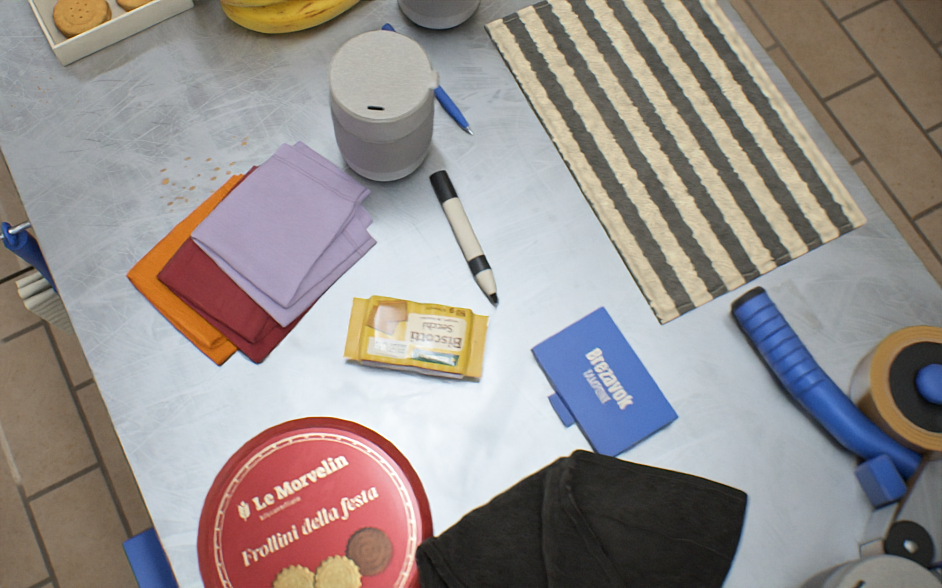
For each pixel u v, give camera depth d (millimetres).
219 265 1015
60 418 1846
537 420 983
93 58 1130
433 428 980
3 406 1854
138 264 1029
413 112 953
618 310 1023
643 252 1041
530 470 966
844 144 2046
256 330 995
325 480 945
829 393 953
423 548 907
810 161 1079
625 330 1016
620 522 895
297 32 1142
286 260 1018
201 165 1082
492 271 1029
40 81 1119
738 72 1118
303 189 1061
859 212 1057
